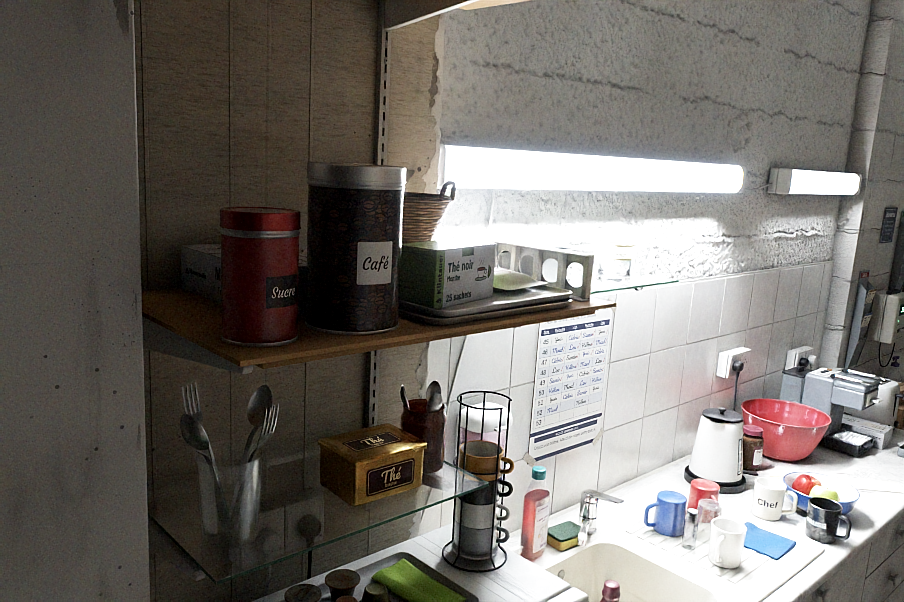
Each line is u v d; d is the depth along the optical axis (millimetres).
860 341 3104
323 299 823
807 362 2852
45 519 776
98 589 829
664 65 2002
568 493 2033
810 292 2919
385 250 822
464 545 1287
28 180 709
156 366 1043
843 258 3006
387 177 804
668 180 1972
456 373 1643
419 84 1266
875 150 2920
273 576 1245
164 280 1029
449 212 1570
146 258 1007
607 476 2153
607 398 2079
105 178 756
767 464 2450
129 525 840
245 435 1160
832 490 2063
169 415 1069
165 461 1078
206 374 1097
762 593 1682
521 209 1720
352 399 1291
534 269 1168
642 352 2160
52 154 719
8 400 732
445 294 928
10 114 690
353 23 1158
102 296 775
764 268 2639
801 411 2611
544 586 1240
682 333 2297
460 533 1282
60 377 761
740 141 2370
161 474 1077
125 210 775
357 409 1303
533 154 1611
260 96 1075
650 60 1959
